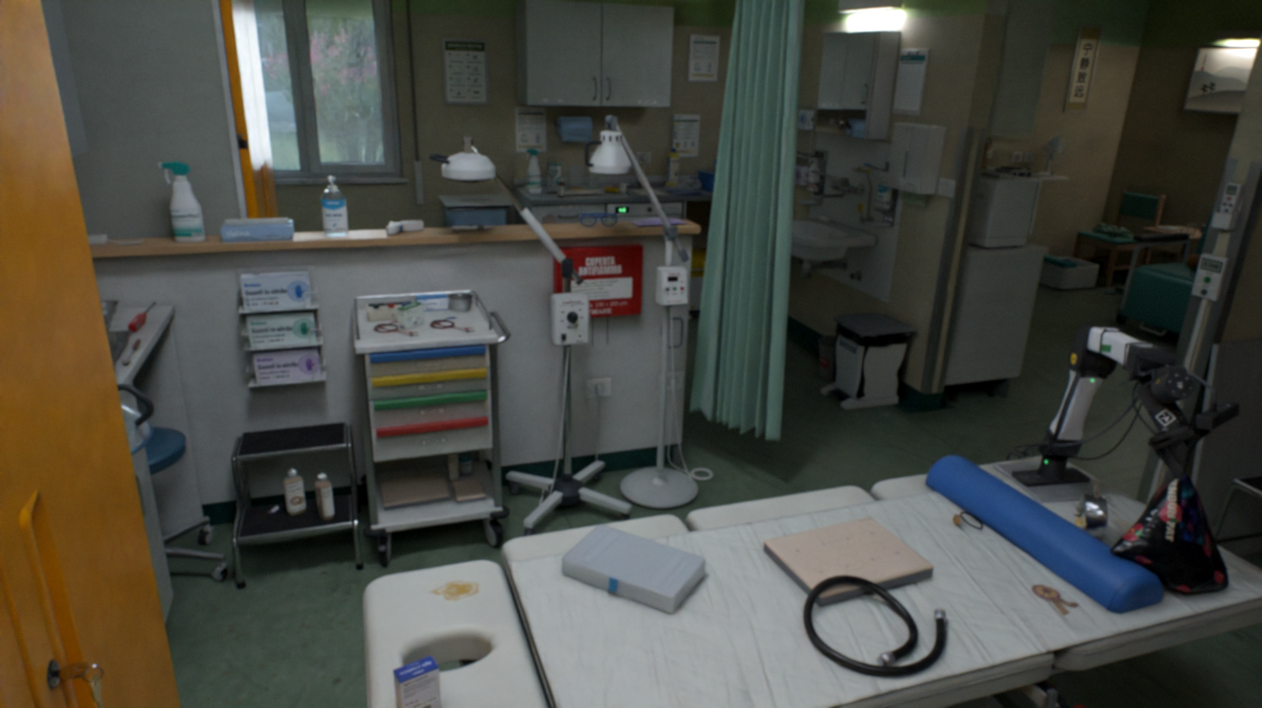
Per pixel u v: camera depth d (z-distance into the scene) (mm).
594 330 3433
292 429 3094
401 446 2836
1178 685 2495
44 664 813
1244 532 3156
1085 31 6945
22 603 776
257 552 3018
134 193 2868
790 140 3023
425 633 1574
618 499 3461
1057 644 1591
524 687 1442
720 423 4228
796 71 2945
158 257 2808
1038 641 1598
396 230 3021
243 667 2453
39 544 854
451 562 2994
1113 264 7101
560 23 5228
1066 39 6918
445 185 5642
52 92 978
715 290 3500
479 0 5332
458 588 1704
